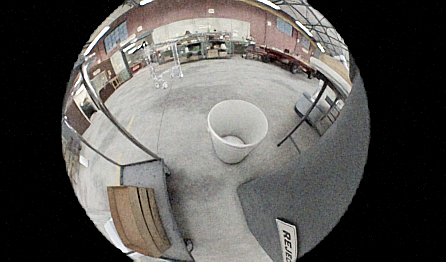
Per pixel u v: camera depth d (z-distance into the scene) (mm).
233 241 254
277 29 2843
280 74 2105
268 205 124
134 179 384
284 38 3398
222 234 304
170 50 3272
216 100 1118
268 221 112
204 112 987
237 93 1216
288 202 69
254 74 1792
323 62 93
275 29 2893
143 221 152
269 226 102
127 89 2162
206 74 1758
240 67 2138
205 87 1355
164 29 2355
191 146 740
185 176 585
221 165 636
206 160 664
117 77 2807
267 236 94
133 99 1442
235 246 217
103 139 774
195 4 1449
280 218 75
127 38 1532
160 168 456
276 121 877
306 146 646
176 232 204
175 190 514
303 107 823
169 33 2699
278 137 751
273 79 1693
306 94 791
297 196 56
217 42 3933
